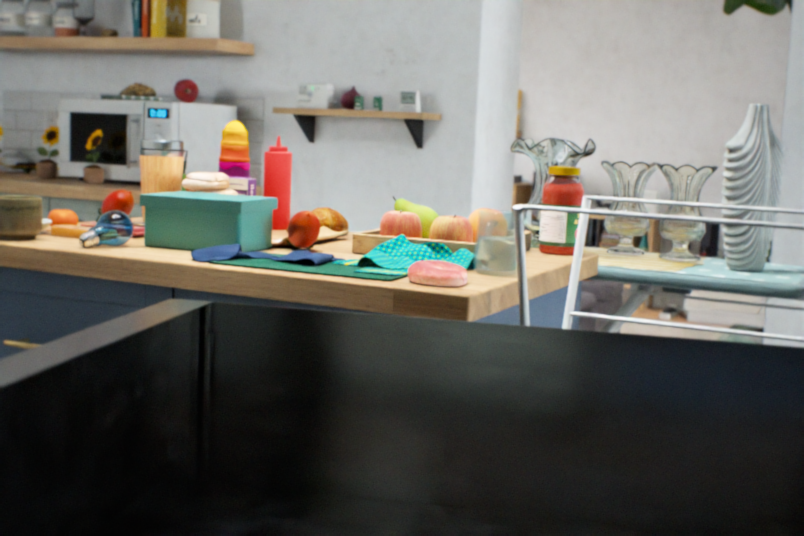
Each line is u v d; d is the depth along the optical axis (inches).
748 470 46.86
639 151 292.64
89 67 160.25
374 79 140.79
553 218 78.13
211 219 70.72
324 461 50.53
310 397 50.29
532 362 48.11
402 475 49.88
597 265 80.68
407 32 138.19
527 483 48.80
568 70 298.74
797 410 46.18
